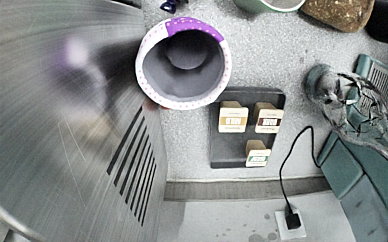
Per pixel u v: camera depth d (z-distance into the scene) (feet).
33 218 0.171
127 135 0.540
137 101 0.629
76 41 0.244
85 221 0.300
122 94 0.490
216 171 1.423
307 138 1.051
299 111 0.912
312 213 1.115
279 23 0.572
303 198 1.253
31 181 0.177
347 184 0.738
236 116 0.856
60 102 0.235
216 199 1.364
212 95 0.467
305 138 1.055
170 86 0.598
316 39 0.561
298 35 0.585
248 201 1.352
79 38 0.251
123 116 0.507
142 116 0.697
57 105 0.228
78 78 0.275
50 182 0.216
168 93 0.542
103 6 0.300
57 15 0.174
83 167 0.309
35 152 0.187
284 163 1.245
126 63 0.499
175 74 0.731
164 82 0.578
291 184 1.343
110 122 0.425
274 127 0.866
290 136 1.068
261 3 0.353
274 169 1.336
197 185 1.497
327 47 0.566
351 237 0.802
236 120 0.873
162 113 1.073
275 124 0.851
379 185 0.444
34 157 0.185
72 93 0.264
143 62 0.443
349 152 0.743
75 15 0.217
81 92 0.291
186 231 1.224
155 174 0.923
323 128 0.958
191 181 1.523
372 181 0.507
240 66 0.793
